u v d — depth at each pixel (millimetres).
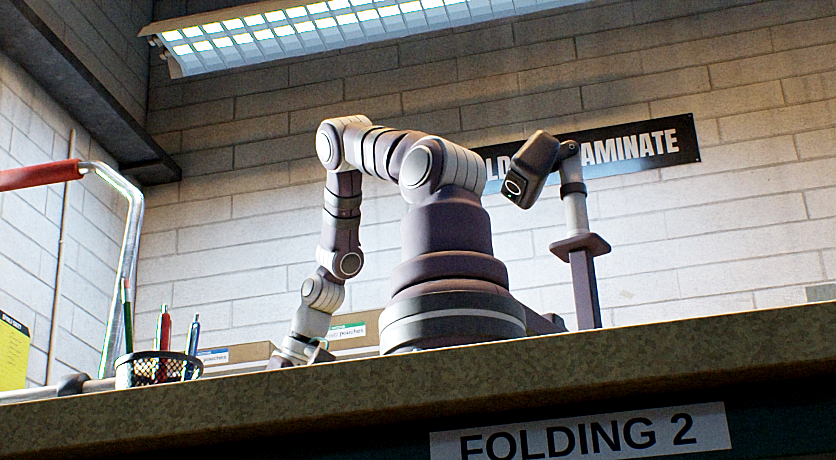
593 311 1318
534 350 754
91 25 4163
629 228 3803
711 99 3925
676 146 3880
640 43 4086
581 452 751
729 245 3692
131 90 4413
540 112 4072
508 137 4063
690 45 4033
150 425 801
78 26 4058
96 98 3778
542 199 3930
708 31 4038
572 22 4195
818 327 714
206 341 4026
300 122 4314
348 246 1280
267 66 4464
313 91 4359
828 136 3763
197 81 4519
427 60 4287
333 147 1209
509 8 3605
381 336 1003
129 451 828
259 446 810
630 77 4041
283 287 4039
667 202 3808
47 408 828
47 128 3733
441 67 4258
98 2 4246
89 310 3831
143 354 1033
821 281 3573
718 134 3866
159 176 4290
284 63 4450
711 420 739
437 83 4234
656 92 3989
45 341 3530
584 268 1343
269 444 809
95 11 4209
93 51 4144
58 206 3729
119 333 1316
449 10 3639
